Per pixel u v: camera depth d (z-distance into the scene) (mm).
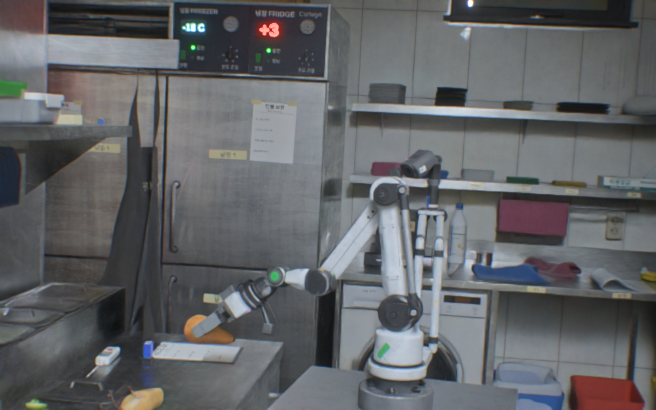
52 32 3646
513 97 4225
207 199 3637
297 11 3519
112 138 3660
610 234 4196
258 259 3635
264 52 3550
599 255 4229
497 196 4277
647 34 4128
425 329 3780
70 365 2219
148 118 3634
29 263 2530
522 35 4194
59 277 3743
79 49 2549
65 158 2445
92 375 2150
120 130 2427
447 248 4310
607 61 4160
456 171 4289
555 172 4235
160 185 3654
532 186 3996
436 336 2105
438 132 4281
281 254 3622
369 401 1903
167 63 2523
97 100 3652
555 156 4228
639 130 4172
